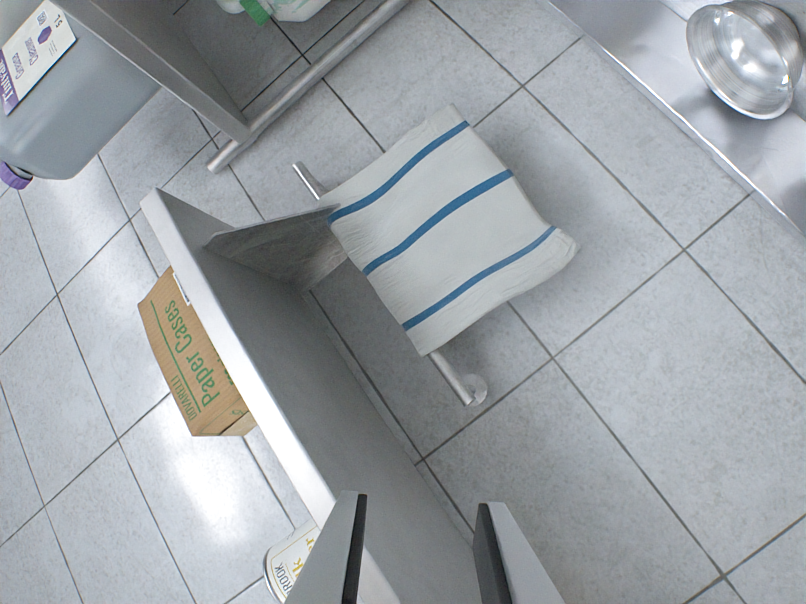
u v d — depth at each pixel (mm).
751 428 557
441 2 783
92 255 910
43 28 655
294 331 635
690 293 604
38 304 933
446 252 618
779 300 572
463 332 680
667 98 627
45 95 631
